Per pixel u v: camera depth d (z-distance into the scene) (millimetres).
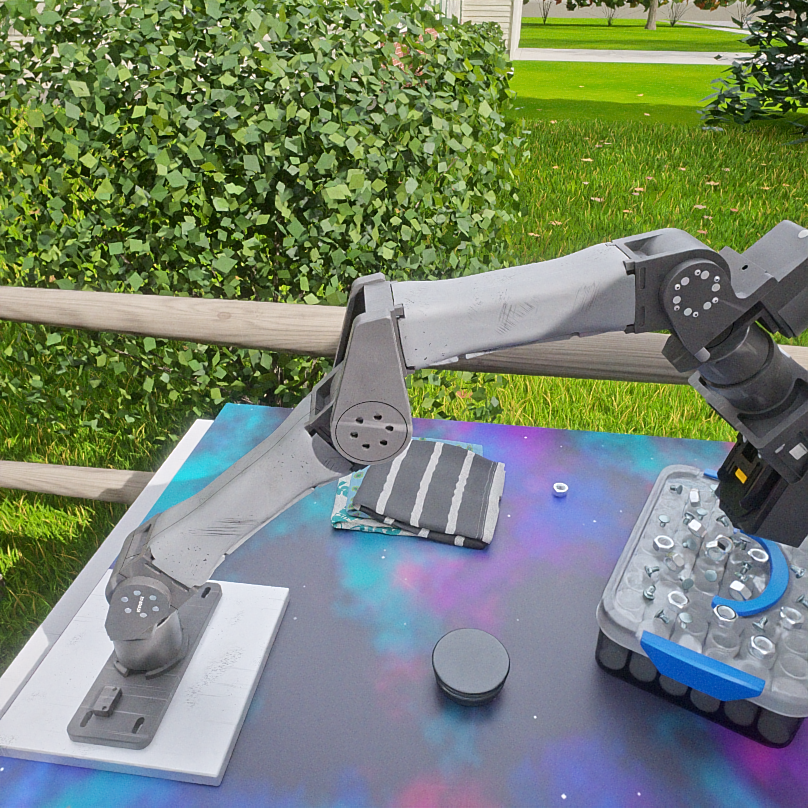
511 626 722
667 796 568
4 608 1640
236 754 596
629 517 877
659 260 467
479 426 1061
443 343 485
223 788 570
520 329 486
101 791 567
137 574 570
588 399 2467
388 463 913
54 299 1183
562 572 791
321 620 726
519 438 1033
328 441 535
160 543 561
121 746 581
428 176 5683
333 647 696
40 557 1812
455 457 940
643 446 1018
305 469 530
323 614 733
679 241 481
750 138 7530
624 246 493
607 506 896
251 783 574
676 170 5846
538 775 583
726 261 472
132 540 602
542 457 991
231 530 557
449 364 1105
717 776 584
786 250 496
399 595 758
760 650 594
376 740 609
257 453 555
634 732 618
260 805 558
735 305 479
